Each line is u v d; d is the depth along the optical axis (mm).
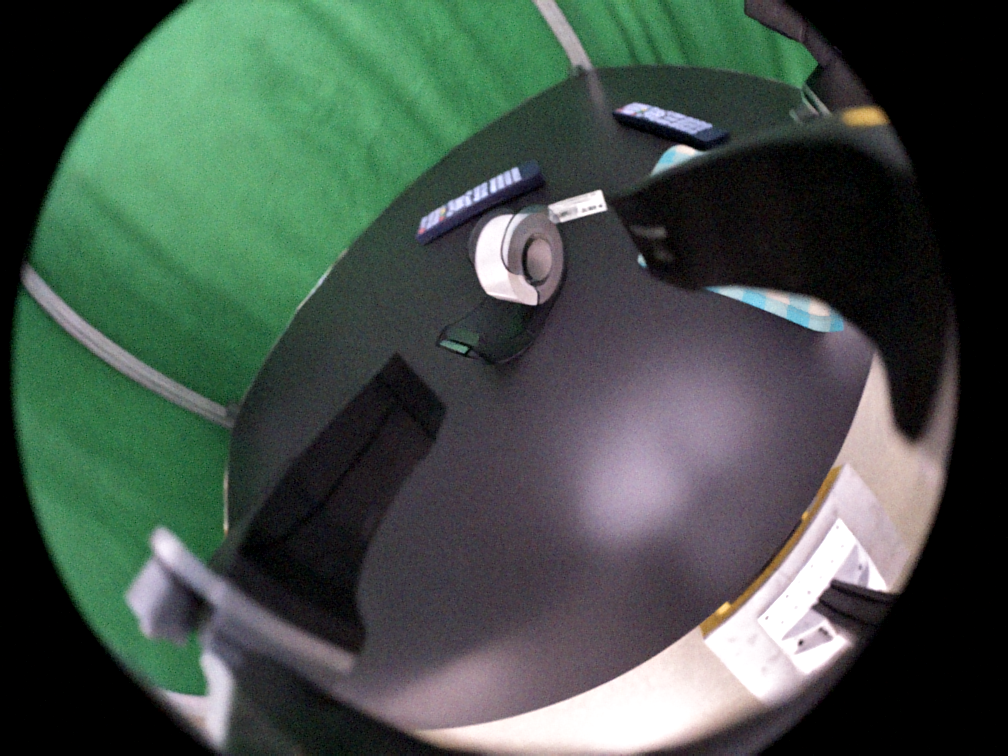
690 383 143
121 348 347
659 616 95
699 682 338
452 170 502
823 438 81
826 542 167
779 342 116
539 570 141
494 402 210
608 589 117
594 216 240
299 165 446
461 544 173
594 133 316
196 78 161
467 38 398
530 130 426
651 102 292
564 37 432
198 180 325
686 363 148
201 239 406
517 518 163
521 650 118
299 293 621
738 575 83
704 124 188
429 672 130
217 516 428
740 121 185
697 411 134
